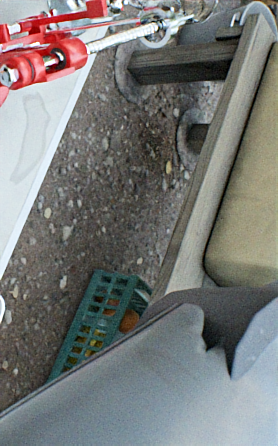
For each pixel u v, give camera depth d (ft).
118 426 0.231
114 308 6.438
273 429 0.241
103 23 2.069
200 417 0.235
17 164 2.371
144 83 7.176
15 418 0.246
